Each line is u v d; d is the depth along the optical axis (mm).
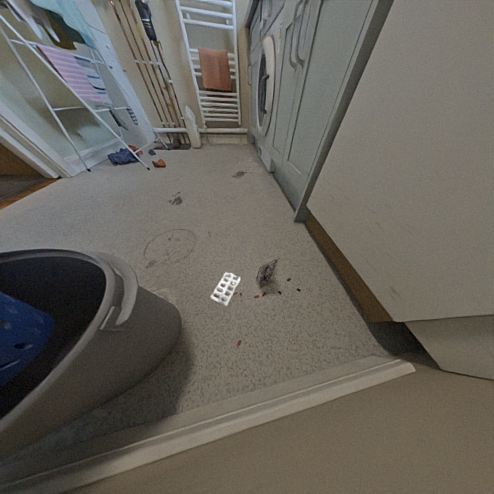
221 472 138
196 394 272
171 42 1108
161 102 1363
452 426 132
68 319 306
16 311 178
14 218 601
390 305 275
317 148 425
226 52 1148
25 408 99
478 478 93
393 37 221
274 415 199
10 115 672
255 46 984
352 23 272
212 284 432
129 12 982
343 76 306
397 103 226
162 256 497
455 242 183
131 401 262
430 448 117
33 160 771
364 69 288
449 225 186
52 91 860
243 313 377
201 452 169
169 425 218
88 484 160
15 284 219
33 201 695
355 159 314
